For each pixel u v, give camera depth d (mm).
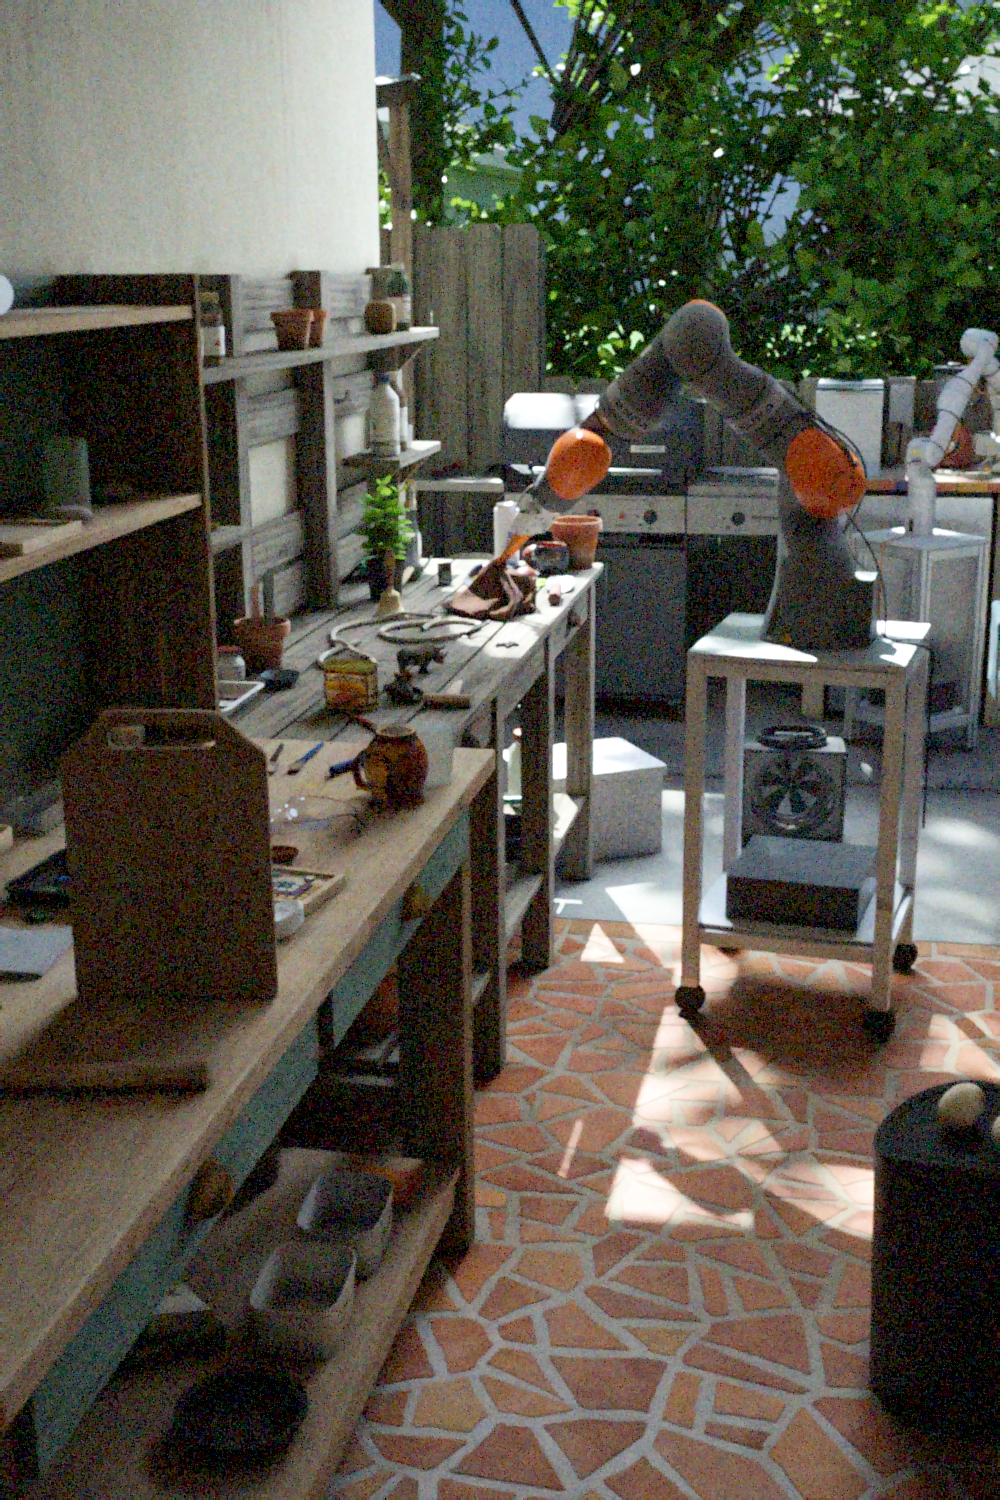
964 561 6449
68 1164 1648
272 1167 3039
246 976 2003
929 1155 2615
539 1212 3310
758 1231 3238
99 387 2957
